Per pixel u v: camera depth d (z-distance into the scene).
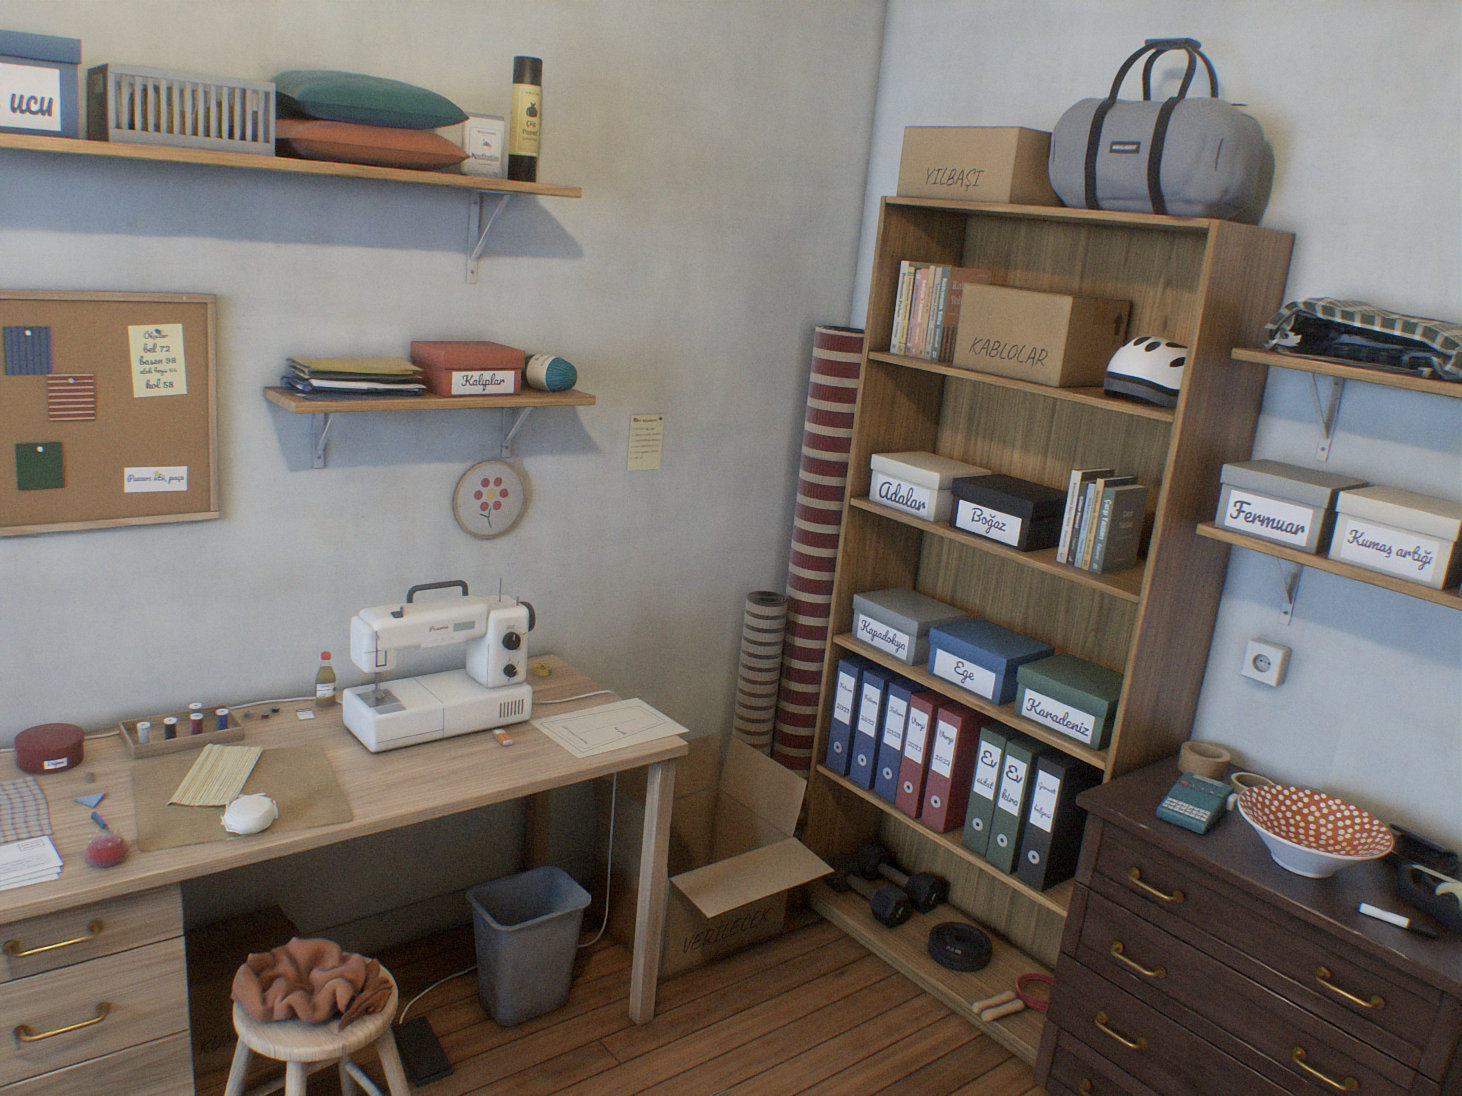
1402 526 2.055
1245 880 2.103
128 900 1.925
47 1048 1.899
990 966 3.013
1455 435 2.171
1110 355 2.647
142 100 1.963
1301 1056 2.059
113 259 2.166
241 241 2.304
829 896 3.271
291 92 2.129
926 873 3.267
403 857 2.933
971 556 3.121
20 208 2.046
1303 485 2.193
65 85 1.845
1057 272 2.825
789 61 3.026
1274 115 2.382
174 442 2.314
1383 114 2.213
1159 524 2.332
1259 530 2.273
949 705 2.888
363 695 2.460
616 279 2.877
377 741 2.386
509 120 2.590
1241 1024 2.159
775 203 3.122
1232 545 2.552
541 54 2.595
